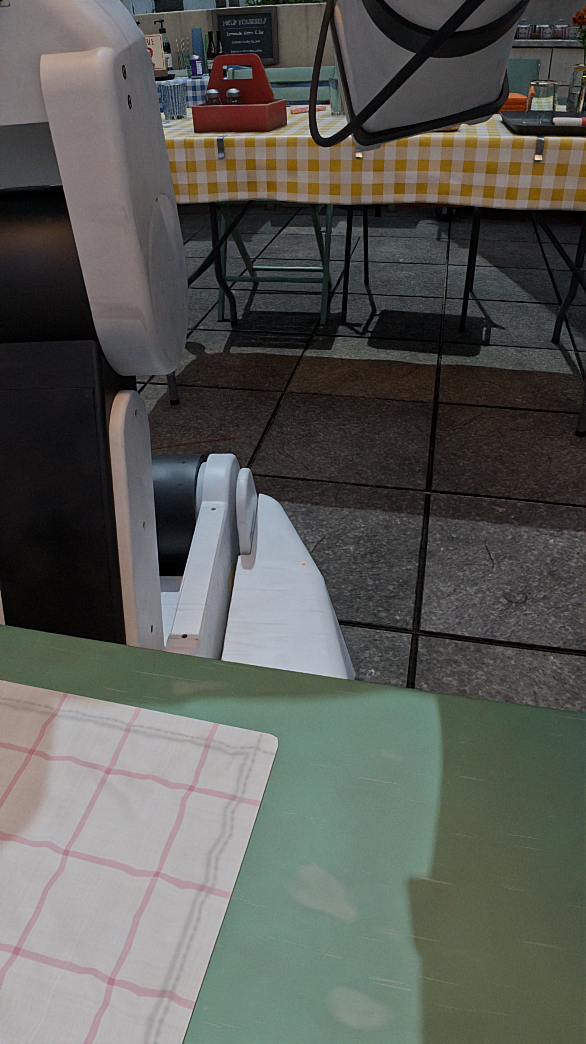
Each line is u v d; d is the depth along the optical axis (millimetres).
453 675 1159
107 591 546
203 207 4192
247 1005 173
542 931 185
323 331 2432
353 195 1484
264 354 2285
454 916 190
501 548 1425
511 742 236
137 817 218
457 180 1417
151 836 212
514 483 1616
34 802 223
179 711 253
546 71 3088
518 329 2392
